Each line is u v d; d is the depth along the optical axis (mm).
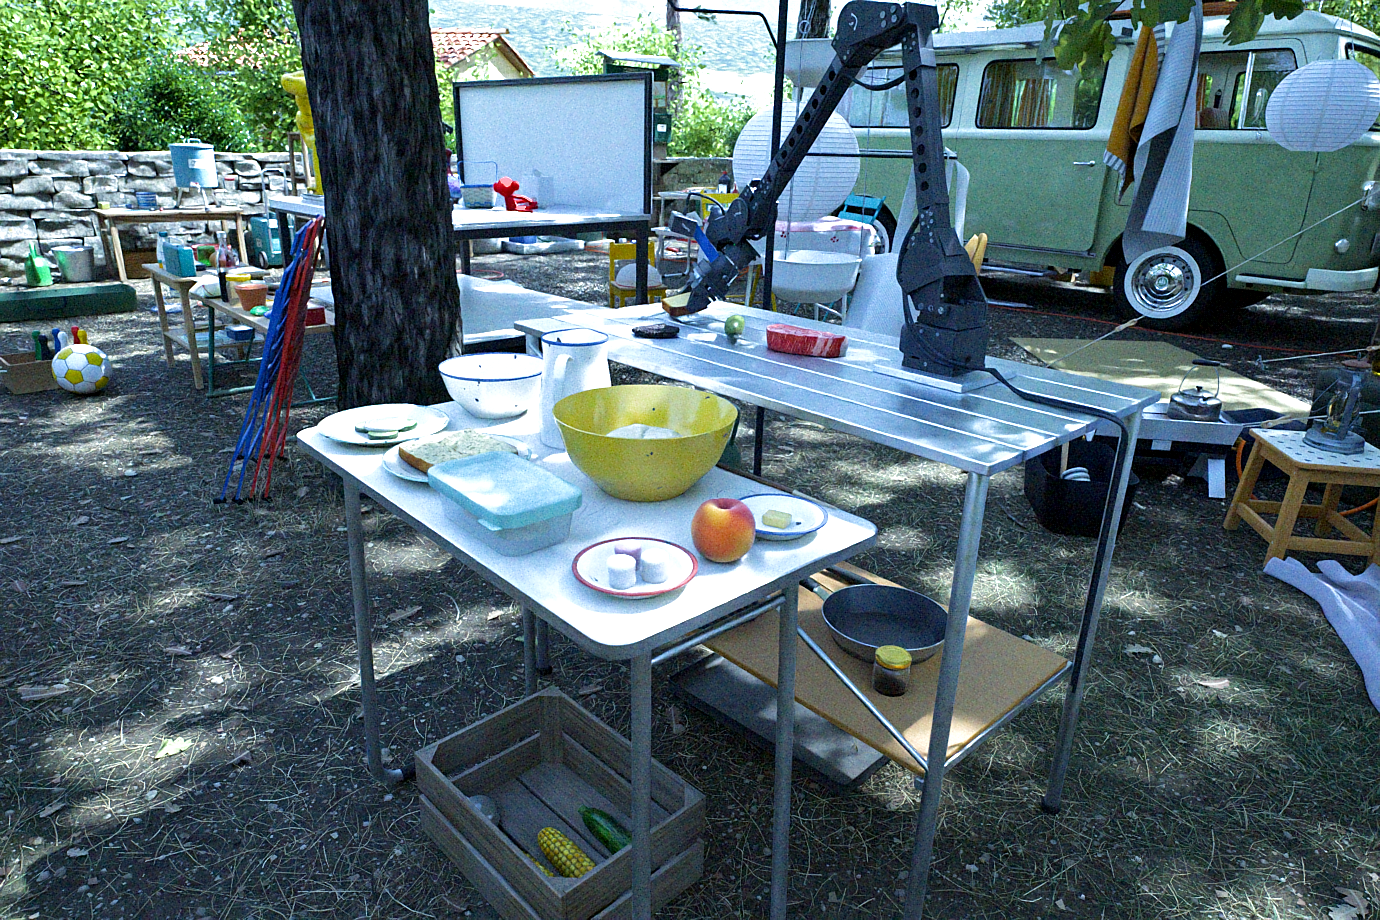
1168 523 2798
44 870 1384
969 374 1312
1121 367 4780
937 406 1192
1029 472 2892
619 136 4545
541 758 1628
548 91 4877
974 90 6291
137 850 1426
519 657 1982
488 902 1341
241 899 1340
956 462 1008
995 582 2380
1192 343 5480
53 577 2280
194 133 7724
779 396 1218
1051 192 6012
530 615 1671
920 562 2488
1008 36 5905
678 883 1354
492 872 1308
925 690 1364
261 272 3969
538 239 9418
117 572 2315
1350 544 2437
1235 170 5240
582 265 8154
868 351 1500
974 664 1436
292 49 10450
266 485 2721
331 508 2744
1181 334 5739
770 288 2264
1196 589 2378
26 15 9206
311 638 2030
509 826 1478
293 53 10455
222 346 3958
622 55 9472
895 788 1611
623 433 1138
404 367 2720
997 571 2428
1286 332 5902
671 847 1315
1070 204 5936
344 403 2800
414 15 2497
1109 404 1223
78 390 3746
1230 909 1372
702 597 880
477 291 5232
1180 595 2344
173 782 1576
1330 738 1782
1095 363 4859
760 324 1699
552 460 1243
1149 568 2461
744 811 1546
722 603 873
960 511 2848
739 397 1251
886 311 2377
